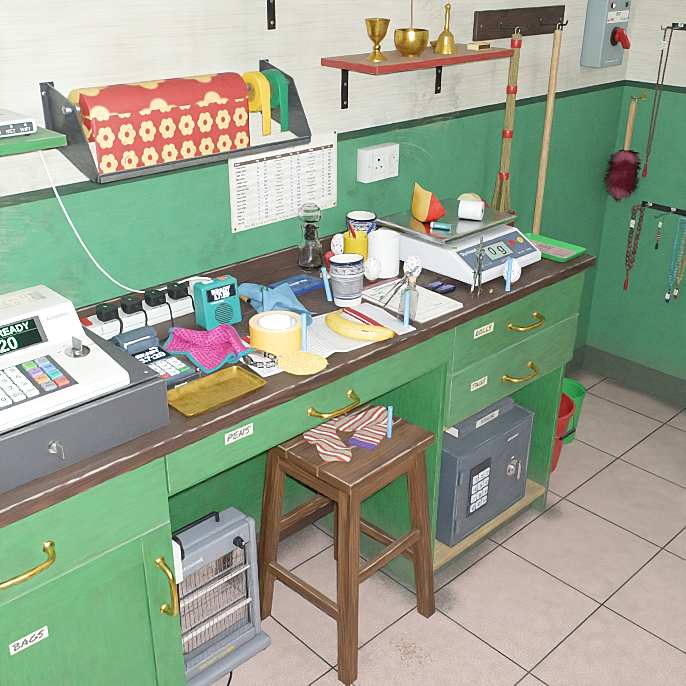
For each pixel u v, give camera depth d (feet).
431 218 6.924
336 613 6.493
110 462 4.376
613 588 7.625
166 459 4.727
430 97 7.639
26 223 5.350
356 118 7.076
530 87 8.660
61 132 5.166
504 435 7.639
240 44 6.038
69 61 5.208
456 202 7.528
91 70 5.325
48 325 4.610
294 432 5.416
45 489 4.157
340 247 7.271
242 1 5.935
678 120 9.614
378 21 6.278
